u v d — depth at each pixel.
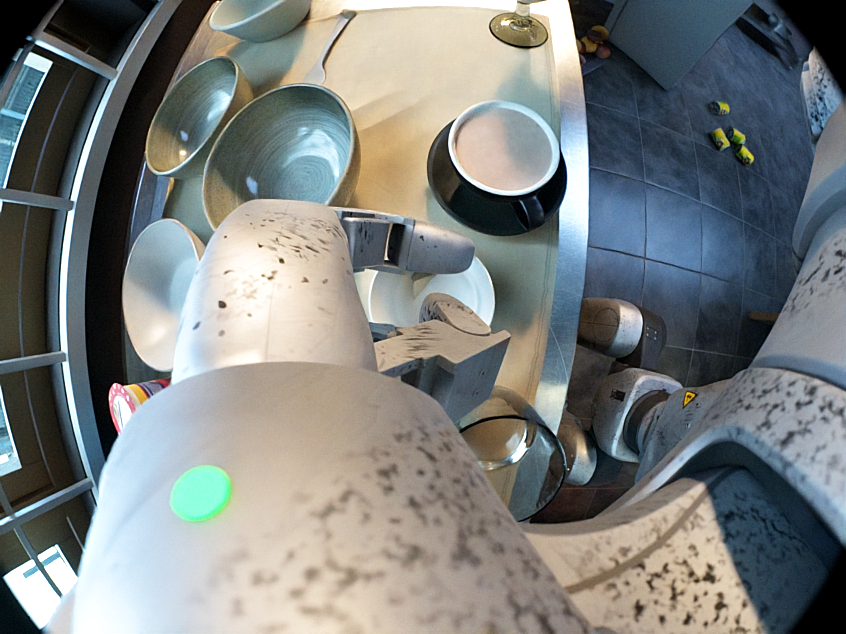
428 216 0.249
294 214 0.065
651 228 0.964
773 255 0.834
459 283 0.243
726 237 0.894
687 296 0.959
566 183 0.213
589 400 1.059
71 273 0.185
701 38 0.460
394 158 0.249
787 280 0.820
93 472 0.206
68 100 0.138
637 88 0.894
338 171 0.244
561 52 0.214
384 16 0.234
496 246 0.244
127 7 0.114
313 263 0.053
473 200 0.235
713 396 0.179
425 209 0.249
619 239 0.992
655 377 0.319
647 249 0.975
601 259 1.011
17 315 0.154
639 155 0.939
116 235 0.259
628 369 0.353
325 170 0.248
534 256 0.240
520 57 0.221
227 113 0.198
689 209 0.921
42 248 0.180
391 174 0.250
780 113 0.663
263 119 0.215
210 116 0.260
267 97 0.193
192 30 0.235
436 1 0.225
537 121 0.179
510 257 0.243
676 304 0.971
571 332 0.241
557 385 0.246
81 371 0.207
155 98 0.243
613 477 0.398
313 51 0.249
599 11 0.852
